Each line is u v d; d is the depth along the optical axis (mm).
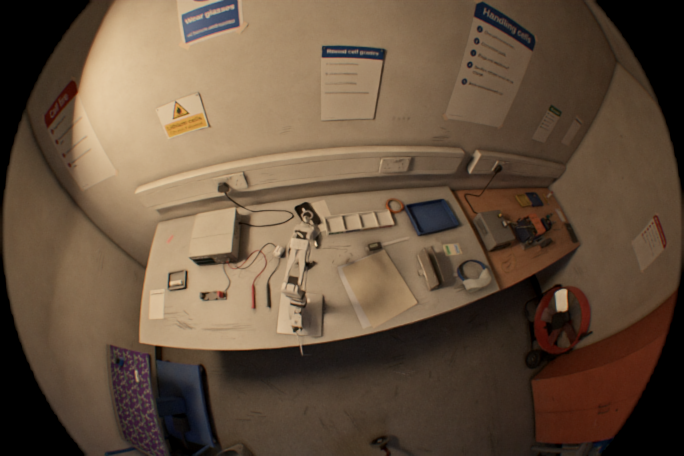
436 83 661
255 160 810
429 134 886
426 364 1423
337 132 814
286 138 788
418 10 402
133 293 1106
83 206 606
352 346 1502
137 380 565
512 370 1310
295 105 676
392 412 1205
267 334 724
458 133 894
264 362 1376
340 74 601
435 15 412
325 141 841
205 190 839
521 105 731
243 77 533
